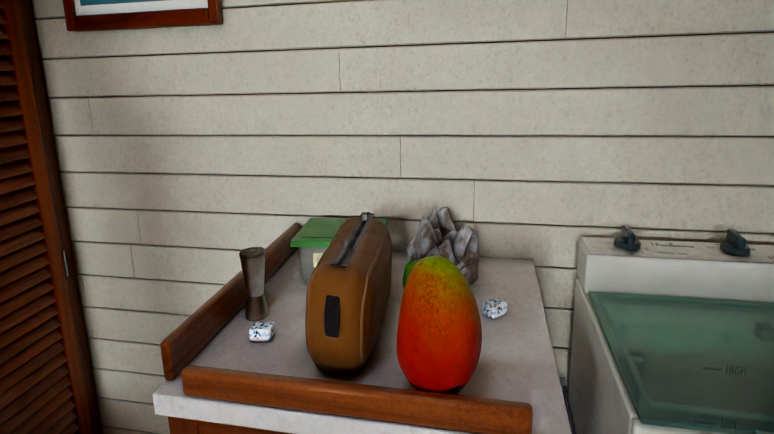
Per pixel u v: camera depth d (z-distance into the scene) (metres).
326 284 0.580
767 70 0.809
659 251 0.809
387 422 0.544
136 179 1.110
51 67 1.094
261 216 1.064
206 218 1.094
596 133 0.885
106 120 1.094
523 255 0.961
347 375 0.626
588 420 0.771
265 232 1.070
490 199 0.951
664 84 0.845
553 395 0.578
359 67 0.950
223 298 0.741
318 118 0.989
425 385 0.541
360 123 0.973
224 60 1.005
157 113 1.063
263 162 1.035
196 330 0.672
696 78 0.833
